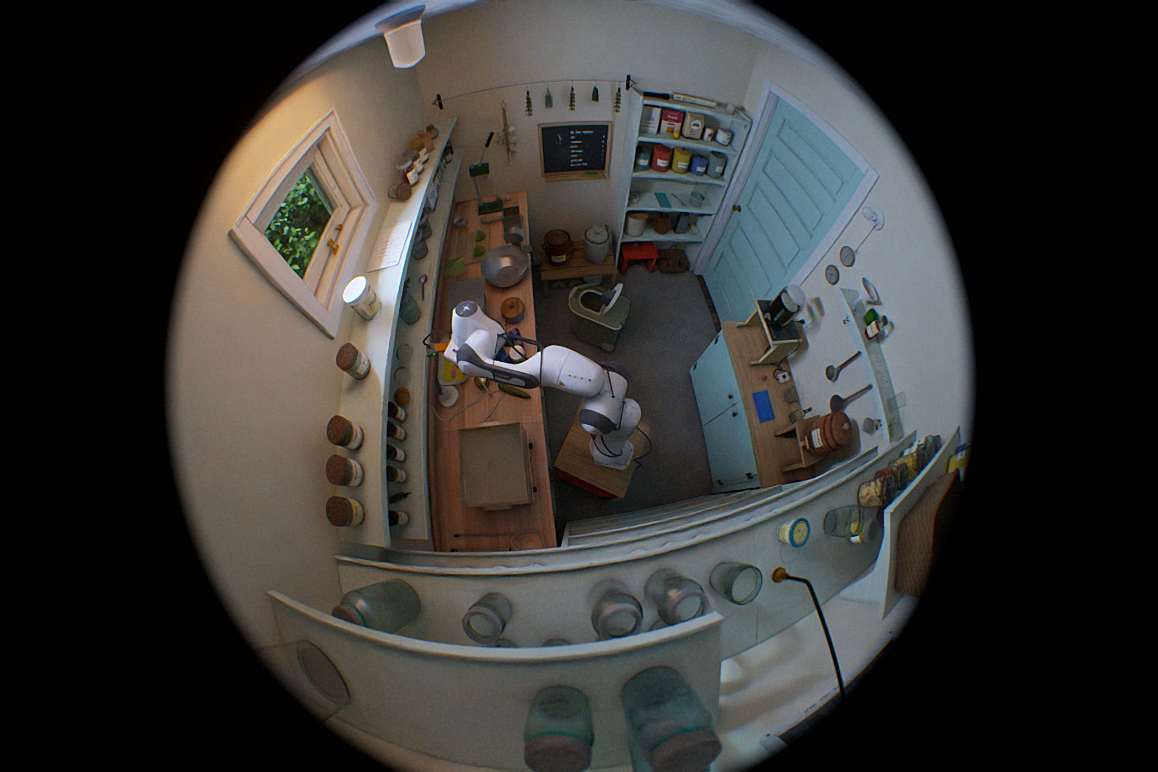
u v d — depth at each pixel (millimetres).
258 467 377
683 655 298
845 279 1047
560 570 591
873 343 881
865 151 574
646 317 2696
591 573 588
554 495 2013
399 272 891
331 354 716
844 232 956
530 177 1980
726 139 1524
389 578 564
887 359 836
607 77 1254
